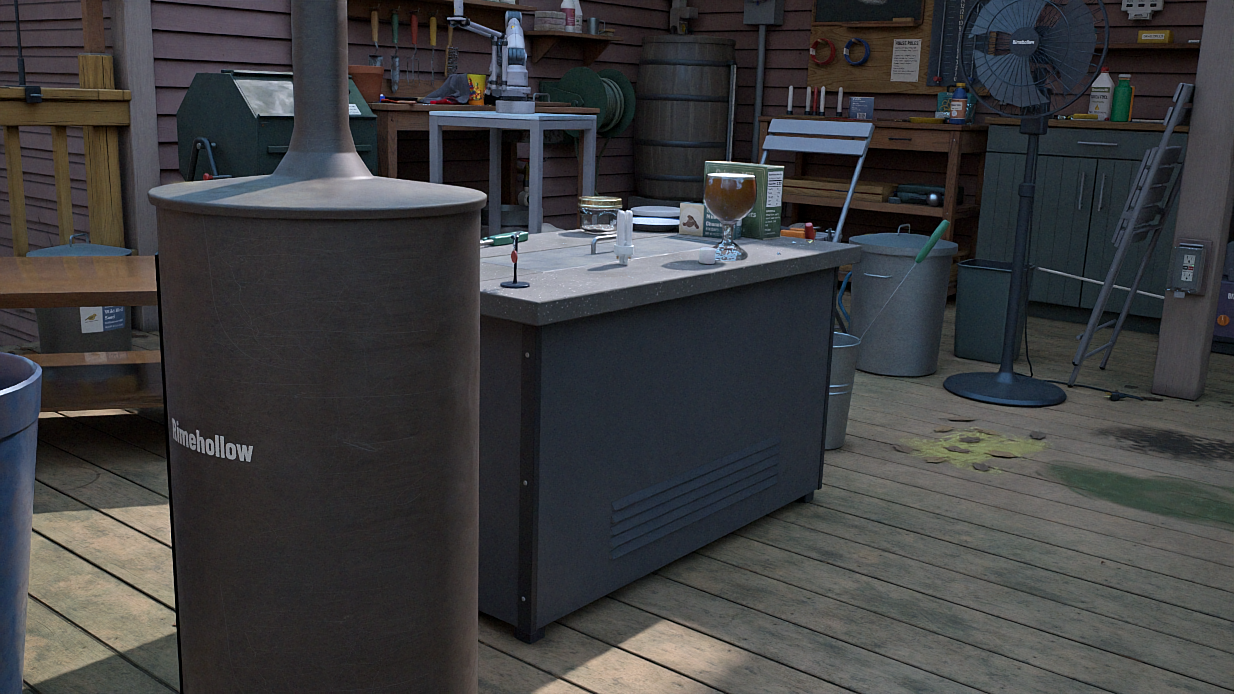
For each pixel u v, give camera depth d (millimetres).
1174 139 4666
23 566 1625
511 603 1946
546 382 1851
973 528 2559
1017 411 3568
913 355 3939
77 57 4309
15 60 4631
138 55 4081
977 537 2506
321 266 1195
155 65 4156
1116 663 1954
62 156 3974
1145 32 4920
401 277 1237
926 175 5801
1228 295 4471
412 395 1276
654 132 5967
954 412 3530
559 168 5972
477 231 1357
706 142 5931
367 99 4391
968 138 5280
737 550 2389
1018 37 3431
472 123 4146
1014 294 3716
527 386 1837
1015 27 3437
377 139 4312
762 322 2363
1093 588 2260
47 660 1842
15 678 1651
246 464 1244
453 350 1319
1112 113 4836
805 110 6183
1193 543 2515
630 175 6465
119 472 2736
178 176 4298
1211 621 2130
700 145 5923
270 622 1282
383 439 1263
